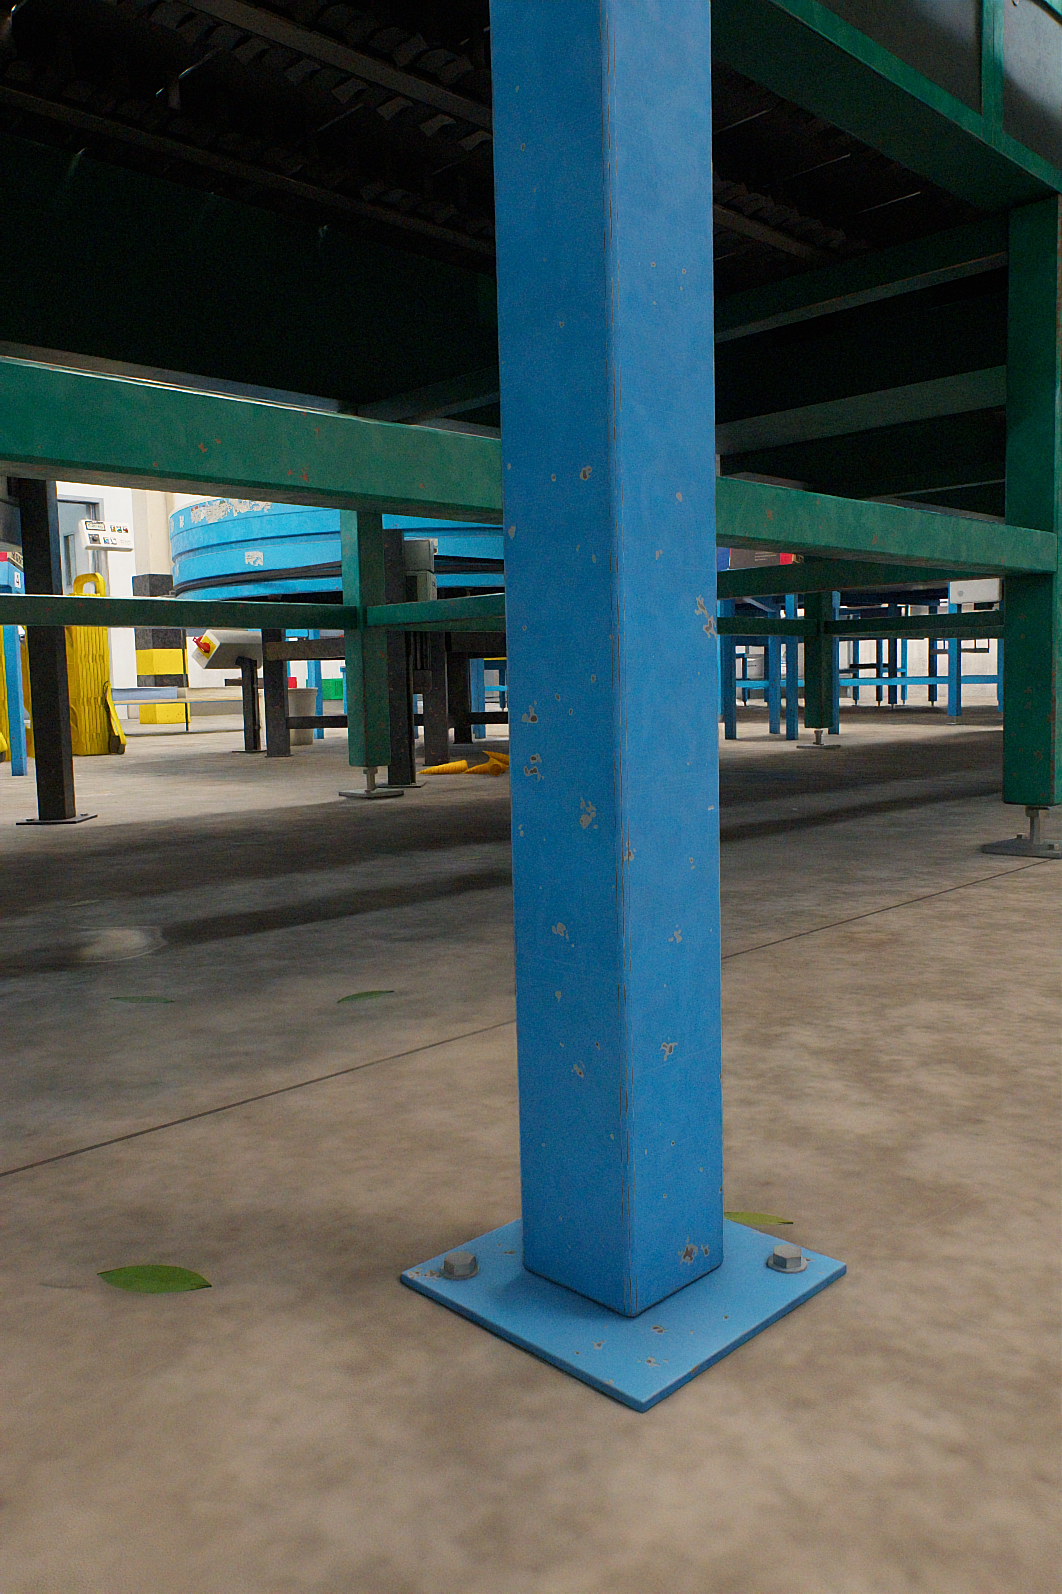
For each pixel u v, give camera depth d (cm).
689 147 51.0
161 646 959.4
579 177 48.7
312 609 288.4
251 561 388.1
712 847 54.3
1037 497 176.8
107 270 244.1
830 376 319.9
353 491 87.5
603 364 48.6
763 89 205.9
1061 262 172.2
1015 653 180.9
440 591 402.2
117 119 208.5
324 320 281.2
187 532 413.9
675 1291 54.1
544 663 52.4
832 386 319.7
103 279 243.6
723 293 318.5
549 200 50.0
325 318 281.4
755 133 236.7
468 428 321.1
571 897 52.3
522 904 54.6
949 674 611.9
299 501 88.8
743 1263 56.9
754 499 122.4
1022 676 180.5
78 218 239.5
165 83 205.6
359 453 87.7
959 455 506.3
